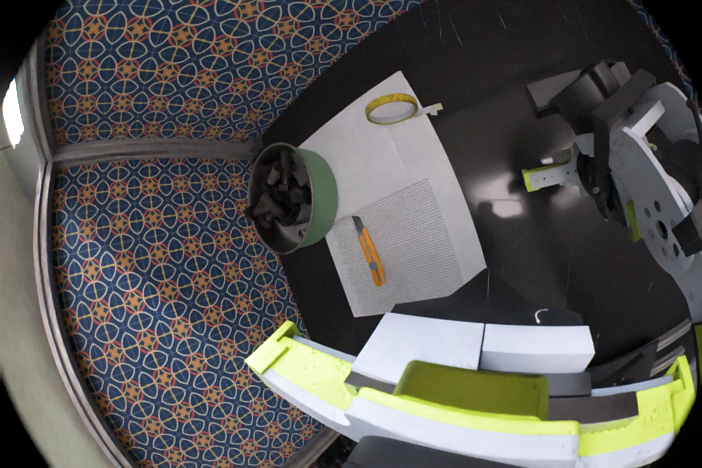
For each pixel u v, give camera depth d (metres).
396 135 0.370
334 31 0.313
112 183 0.289
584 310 0.221
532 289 0.279
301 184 0.453
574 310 0.233
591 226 0.205
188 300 0.395
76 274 0.193
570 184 0.160
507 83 0.237
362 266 0.466
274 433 0.419
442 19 0.255
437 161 0.339
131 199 0.329
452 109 0.303
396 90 0.348
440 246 0.364
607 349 0.183
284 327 0.104
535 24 0.161
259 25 0.242
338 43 0.350
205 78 0.300
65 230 0.180
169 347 0.325
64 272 0.168
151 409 0.234
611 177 0.075
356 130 0.414
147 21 0.111
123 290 0.280
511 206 0.283
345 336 0.537
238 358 0.441
